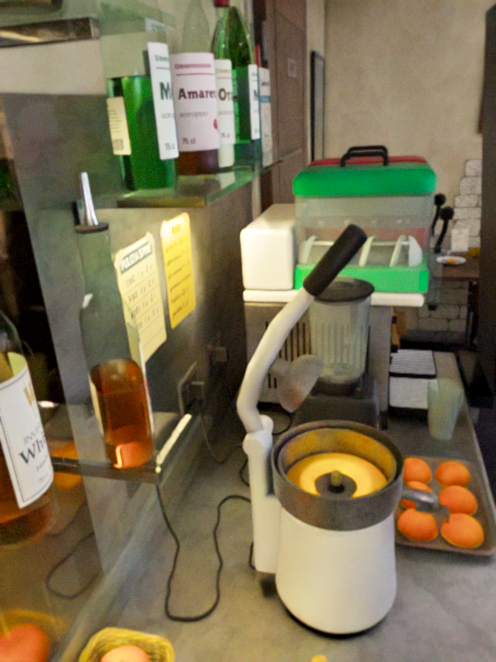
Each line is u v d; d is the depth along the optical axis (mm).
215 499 1130
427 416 1367
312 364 739
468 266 3177
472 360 1640
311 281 693
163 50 584
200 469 1228
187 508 1109
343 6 3286
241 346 1619
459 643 799
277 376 761
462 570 923
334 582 784
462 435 1294
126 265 864
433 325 3929
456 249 3503
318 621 815
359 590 790
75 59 708
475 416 1486
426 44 3258
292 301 718
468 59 3235
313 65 2804
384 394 1352
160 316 1008
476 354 1677
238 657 799
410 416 1380
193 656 804
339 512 724
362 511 725
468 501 1038
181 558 984
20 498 444
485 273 1487
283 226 1296
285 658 793
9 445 426
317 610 810
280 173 1859
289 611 867
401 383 1496
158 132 601
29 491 449
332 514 728
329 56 3412
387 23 3264
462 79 3283
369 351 1316
